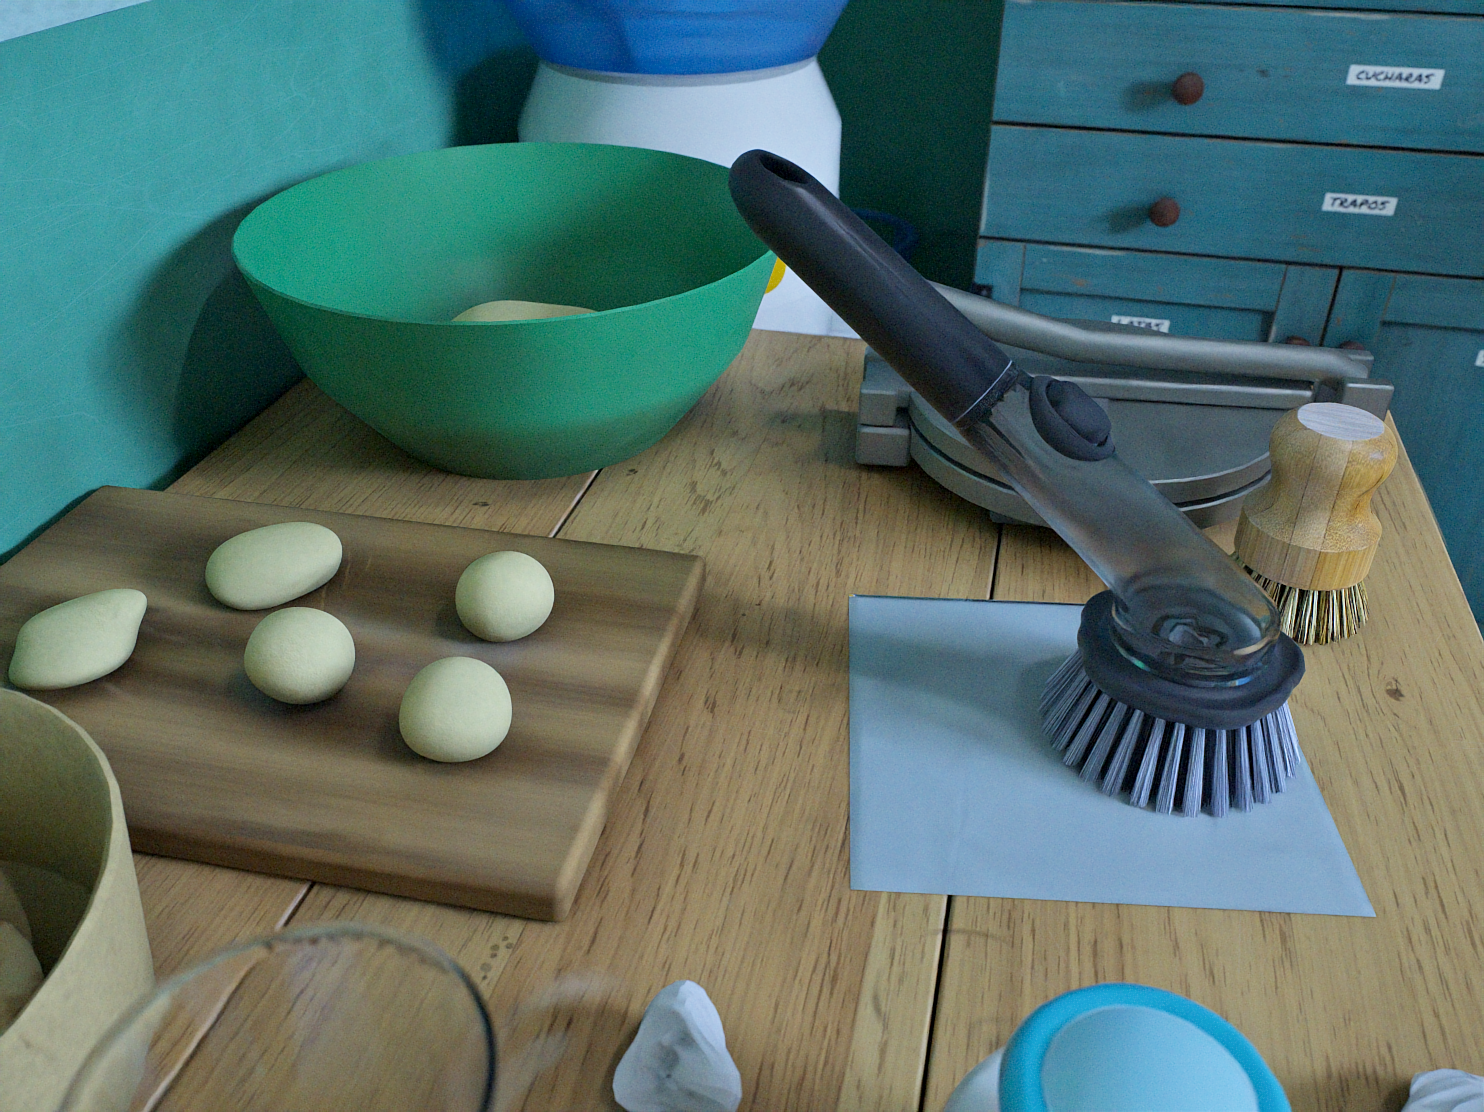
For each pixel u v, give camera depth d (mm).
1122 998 282
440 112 896
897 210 1821
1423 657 518
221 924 399
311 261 686
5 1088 280
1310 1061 360
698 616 540
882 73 1723
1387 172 1312
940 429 600
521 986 380
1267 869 420
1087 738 458
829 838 432
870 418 629
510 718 438
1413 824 438
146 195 615
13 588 527
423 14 853
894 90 1731
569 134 847
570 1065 358
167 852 419
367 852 404
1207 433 595
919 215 1817
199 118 645
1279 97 1298
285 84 712
